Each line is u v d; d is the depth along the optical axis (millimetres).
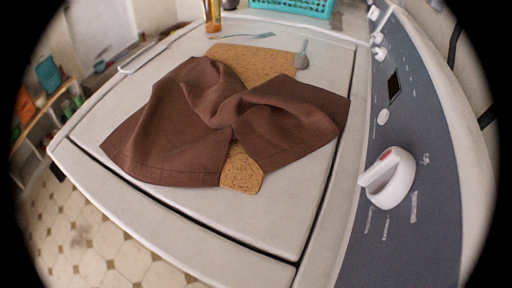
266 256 232
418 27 300
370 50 518
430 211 119
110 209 256
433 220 112
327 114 334
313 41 541
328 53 500
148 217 253
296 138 325
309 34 575
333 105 371
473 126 118
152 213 257
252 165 296
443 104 147
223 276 215
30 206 1126
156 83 378
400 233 143
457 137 117
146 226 246
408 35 271
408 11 686
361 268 167
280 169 296
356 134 336
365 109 374
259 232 245
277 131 322
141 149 301
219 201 268
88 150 319
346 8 864
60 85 1382
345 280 179
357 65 475
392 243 146
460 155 108
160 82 383
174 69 443
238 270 220
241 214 258
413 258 112
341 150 316
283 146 313
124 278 954
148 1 2162
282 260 250
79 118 375
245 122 307
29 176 1212
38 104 1136
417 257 109
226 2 677
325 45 530
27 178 1197
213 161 292
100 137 334
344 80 426
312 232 250
